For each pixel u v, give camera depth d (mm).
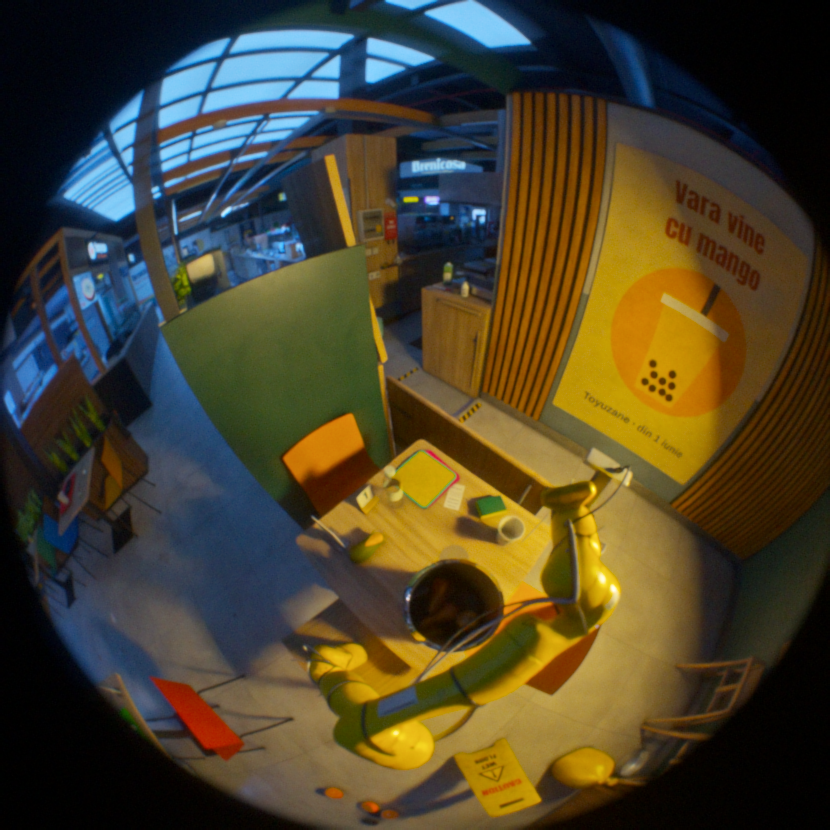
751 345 627
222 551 1364
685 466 1274
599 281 1217
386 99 2312
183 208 5124
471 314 1989
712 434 1034
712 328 813
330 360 1042
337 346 1033
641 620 992
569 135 742
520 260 1499
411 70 1594
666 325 1040
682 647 697
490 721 711
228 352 687
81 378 1225
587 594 196
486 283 2071
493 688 159
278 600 1205
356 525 908
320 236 910
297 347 891
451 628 641
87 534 923
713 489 1105
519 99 702
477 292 2008
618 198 835
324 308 895
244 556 1374
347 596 718
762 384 627
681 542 1316
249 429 880
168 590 1012
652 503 1612
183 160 2265
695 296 817
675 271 841
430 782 359
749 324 594
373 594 730
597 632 540
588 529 301
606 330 1351
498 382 2242
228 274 8192
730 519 1007
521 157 1021
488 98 2559
